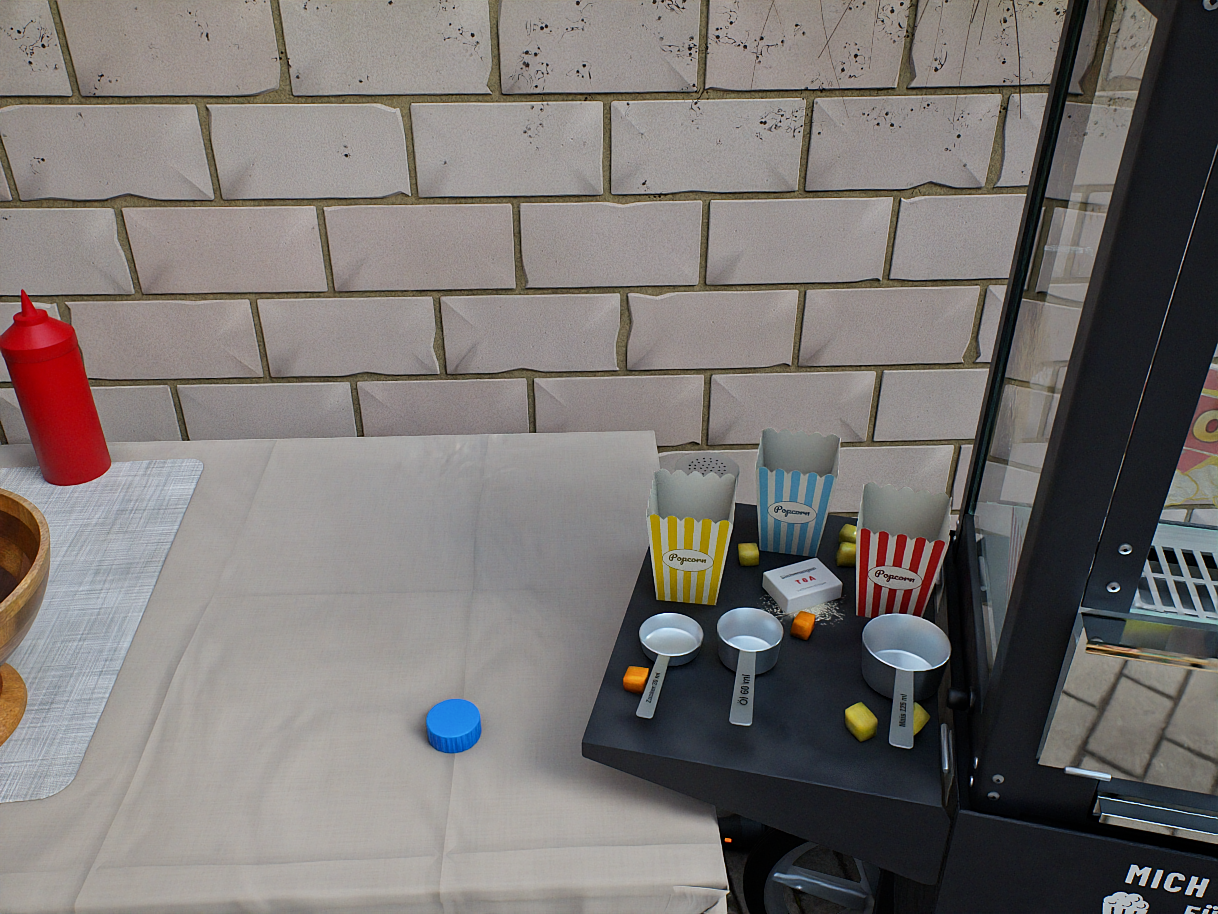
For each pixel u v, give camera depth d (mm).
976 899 849
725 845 1768
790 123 1337
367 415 1528
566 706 1003
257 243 1391
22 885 845
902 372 1524
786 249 1421
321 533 1242
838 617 997
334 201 1369
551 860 859
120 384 1491
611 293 1447
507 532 1242
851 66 1304
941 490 1632
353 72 1286
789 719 887
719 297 1453
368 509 1284
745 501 1629
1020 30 1291
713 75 1303
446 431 1546
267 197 1360
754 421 1557
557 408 1533
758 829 1735
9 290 1412
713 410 1545
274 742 968
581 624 1103
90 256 1392
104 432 1526
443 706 976
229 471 1358
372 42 1270
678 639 969
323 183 1353
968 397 1549
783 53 1293
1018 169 1378
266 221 1376
